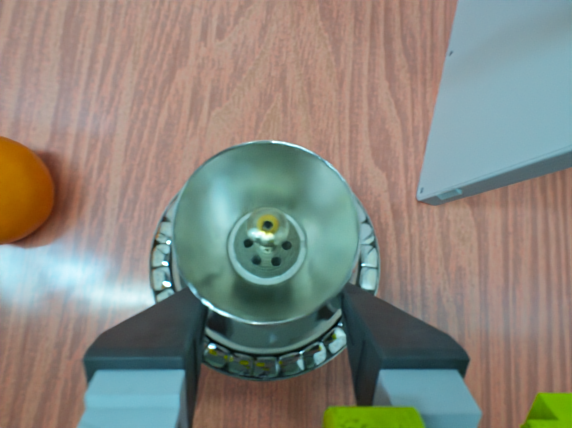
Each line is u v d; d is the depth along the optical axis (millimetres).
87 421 93
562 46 173
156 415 95
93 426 92
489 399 260
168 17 255
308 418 236
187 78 251
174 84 249
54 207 225
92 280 224
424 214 270
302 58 269
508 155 187
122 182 234
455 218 275
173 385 99
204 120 250
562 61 170
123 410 96
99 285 224
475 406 100
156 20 253
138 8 252
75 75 238
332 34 276
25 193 188
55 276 220
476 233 276
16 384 209
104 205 231
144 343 107
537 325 275
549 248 286
